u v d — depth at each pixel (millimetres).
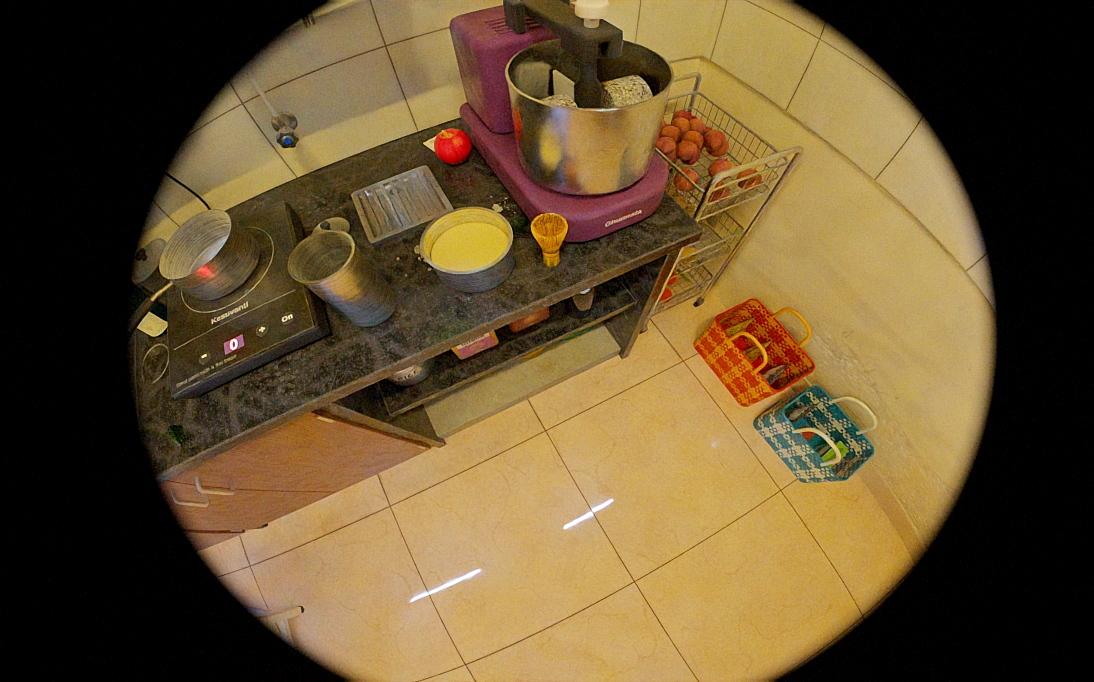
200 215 560
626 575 1142
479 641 1057
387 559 1165
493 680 1001
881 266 860
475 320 615
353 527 1209
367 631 1060
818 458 1092
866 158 750
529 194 625
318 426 694
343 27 564
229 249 532
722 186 807
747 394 1298
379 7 562
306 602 1091
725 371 1358
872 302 932
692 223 699
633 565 1155
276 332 542
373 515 1228
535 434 1347
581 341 1419
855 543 1149
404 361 589
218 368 517
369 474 1165
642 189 625
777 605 1079
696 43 945
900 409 986
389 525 1214
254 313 558
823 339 1157
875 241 844
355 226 711
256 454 666
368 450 955
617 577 1140
